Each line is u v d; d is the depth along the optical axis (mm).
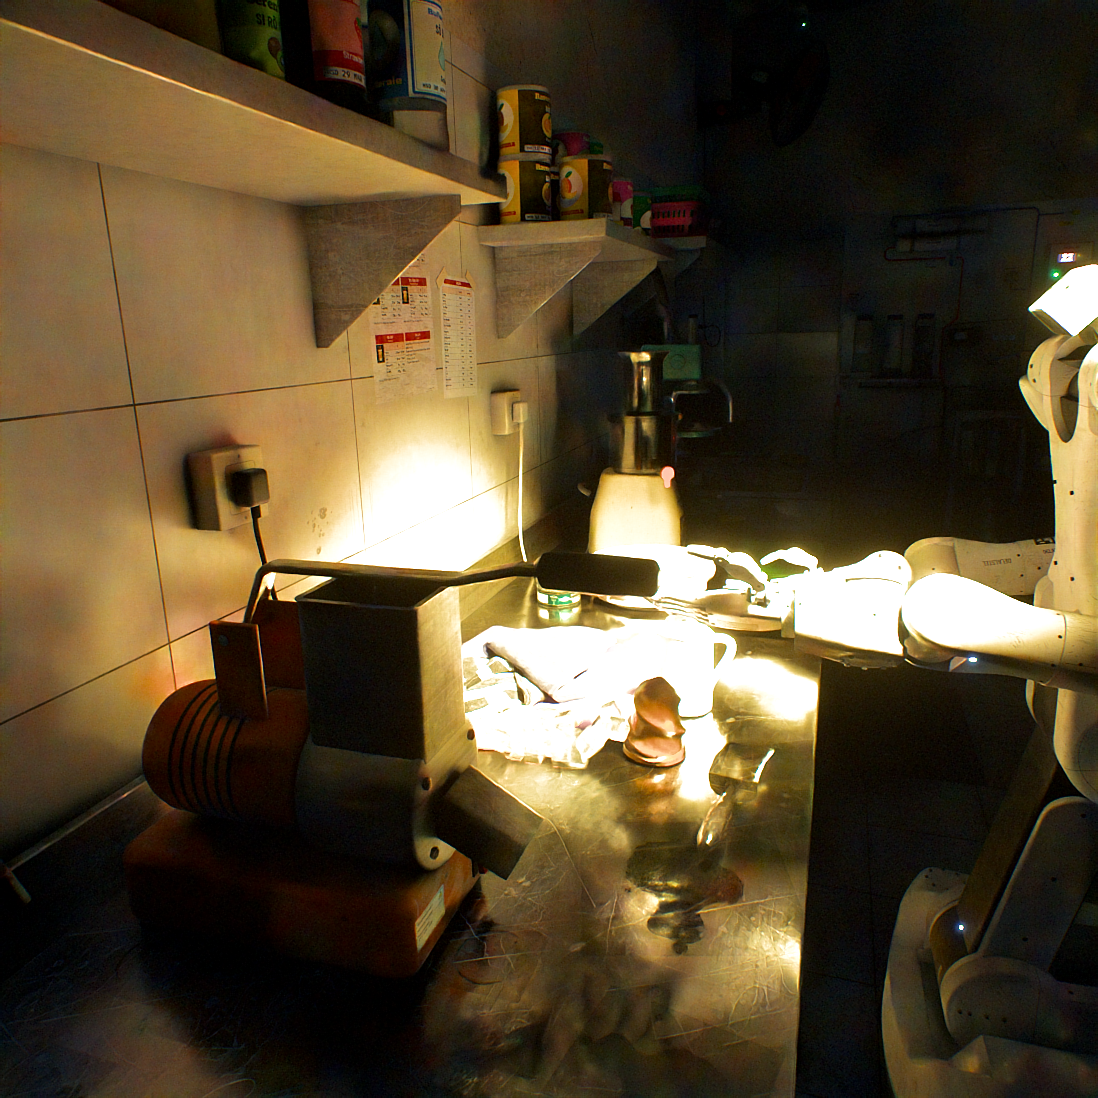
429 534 1465
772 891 791
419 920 673
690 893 791
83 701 799
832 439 4912
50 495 753
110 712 830
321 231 1076
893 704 2970
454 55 1451
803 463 3118
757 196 4726
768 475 3087
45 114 610
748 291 4859
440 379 1470
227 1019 660
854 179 4556
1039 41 4162
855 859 2133
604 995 673
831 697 3047
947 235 4426
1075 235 4294
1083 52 4119
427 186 947
